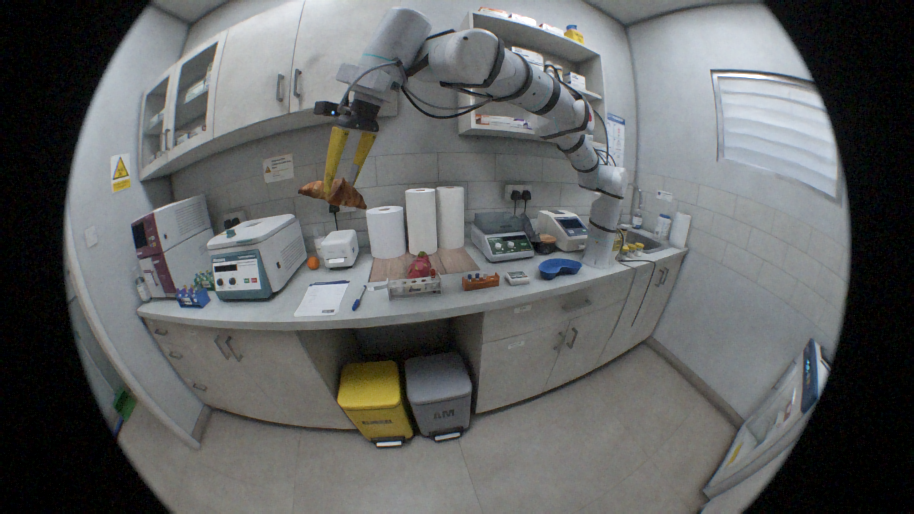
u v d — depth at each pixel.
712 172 0.734
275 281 0.629
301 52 0.477
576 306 0.783
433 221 0.959
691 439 0.452
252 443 0.561
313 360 0.638
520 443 0.835
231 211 0.824
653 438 0.609
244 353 0.536
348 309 0.605
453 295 0.689
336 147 0.345
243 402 0.612
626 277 0.863
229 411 0.614
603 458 0.629
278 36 0.408
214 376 0.524
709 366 0.708
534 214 1.280
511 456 0.768
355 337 1.265
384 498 0.530
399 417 0.762
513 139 1.092
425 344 1.430
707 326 0.803
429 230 0.954
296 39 0.448
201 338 0.460
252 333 0.523
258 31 0.356
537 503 0.493
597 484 0.499
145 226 0.301
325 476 0.566
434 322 1.378
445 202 0.972
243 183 0.804
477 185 1.138
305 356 0.602
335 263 0.823
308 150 0.865
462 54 0.247
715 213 0.765
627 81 1.091
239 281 0.542
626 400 0.928
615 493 0.409
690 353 0.899
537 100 0.389
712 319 0.772
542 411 1.008
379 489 0.573
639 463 0.509
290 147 0.831
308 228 0.993
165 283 0.406
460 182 1.111
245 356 0.541
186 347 0.441
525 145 1.118
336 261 0.807
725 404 0.452
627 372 1.132
